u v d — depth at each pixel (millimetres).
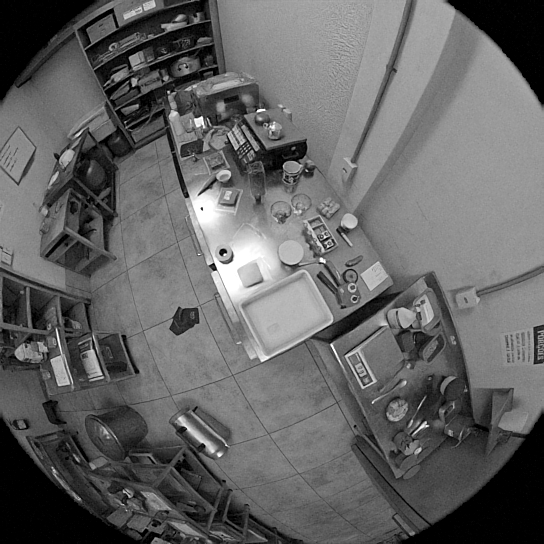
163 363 1480
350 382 707
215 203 1153
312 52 680
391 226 976
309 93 970
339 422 1309
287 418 1343
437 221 655
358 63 528
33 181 858
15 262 600
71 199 1148
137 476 618
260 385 1446
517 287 297
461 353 628
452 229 587
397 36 222
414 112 426
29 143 641
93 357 963
